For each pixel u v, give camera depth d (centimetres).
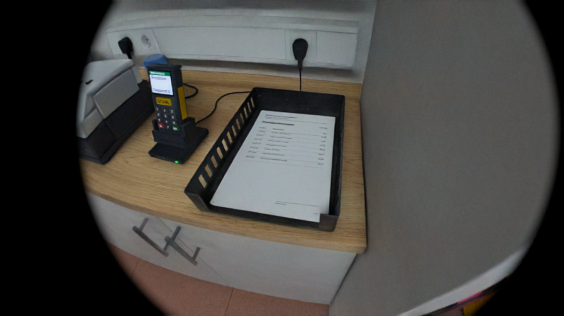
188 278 97.7
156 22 52.9
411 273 16.2
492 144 9.5
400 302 17.1
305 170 43.8
